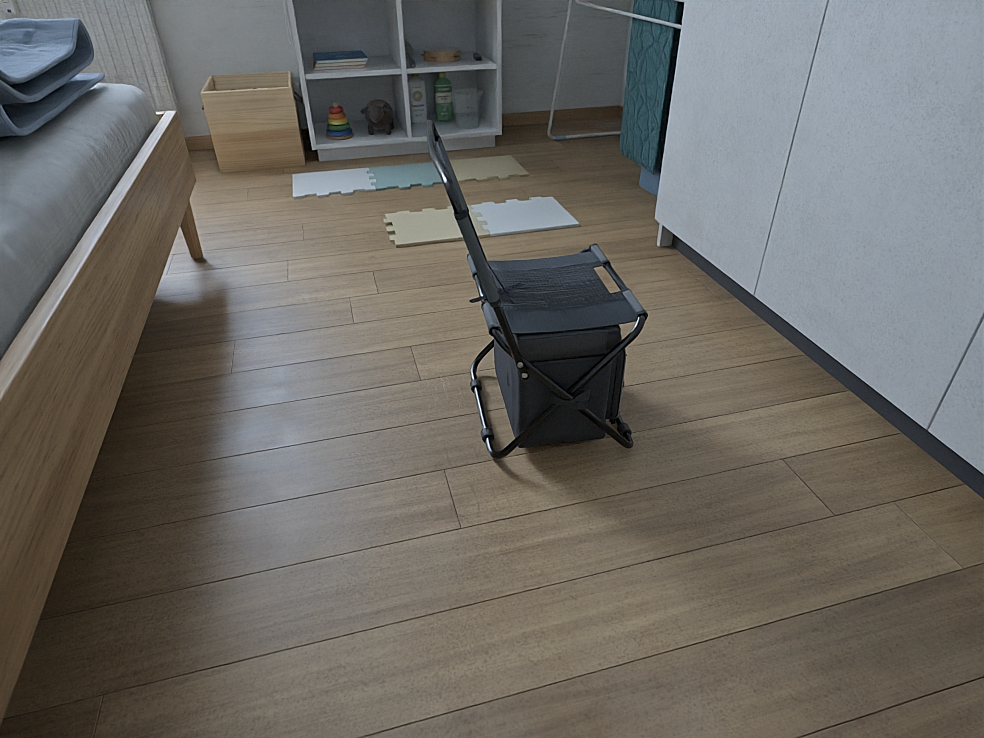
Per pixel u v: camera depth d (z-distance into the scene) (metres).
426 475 1.114
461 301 1.635
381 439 1.194
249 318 1.571
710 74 1.496
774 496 1.067
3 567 0.602
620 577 0.936
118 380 0.967
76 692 0.800
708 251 1.620
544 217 2.082
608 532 1.006
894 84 1.029
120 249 1.071
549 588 0.921
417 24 2.747
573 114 3.149
